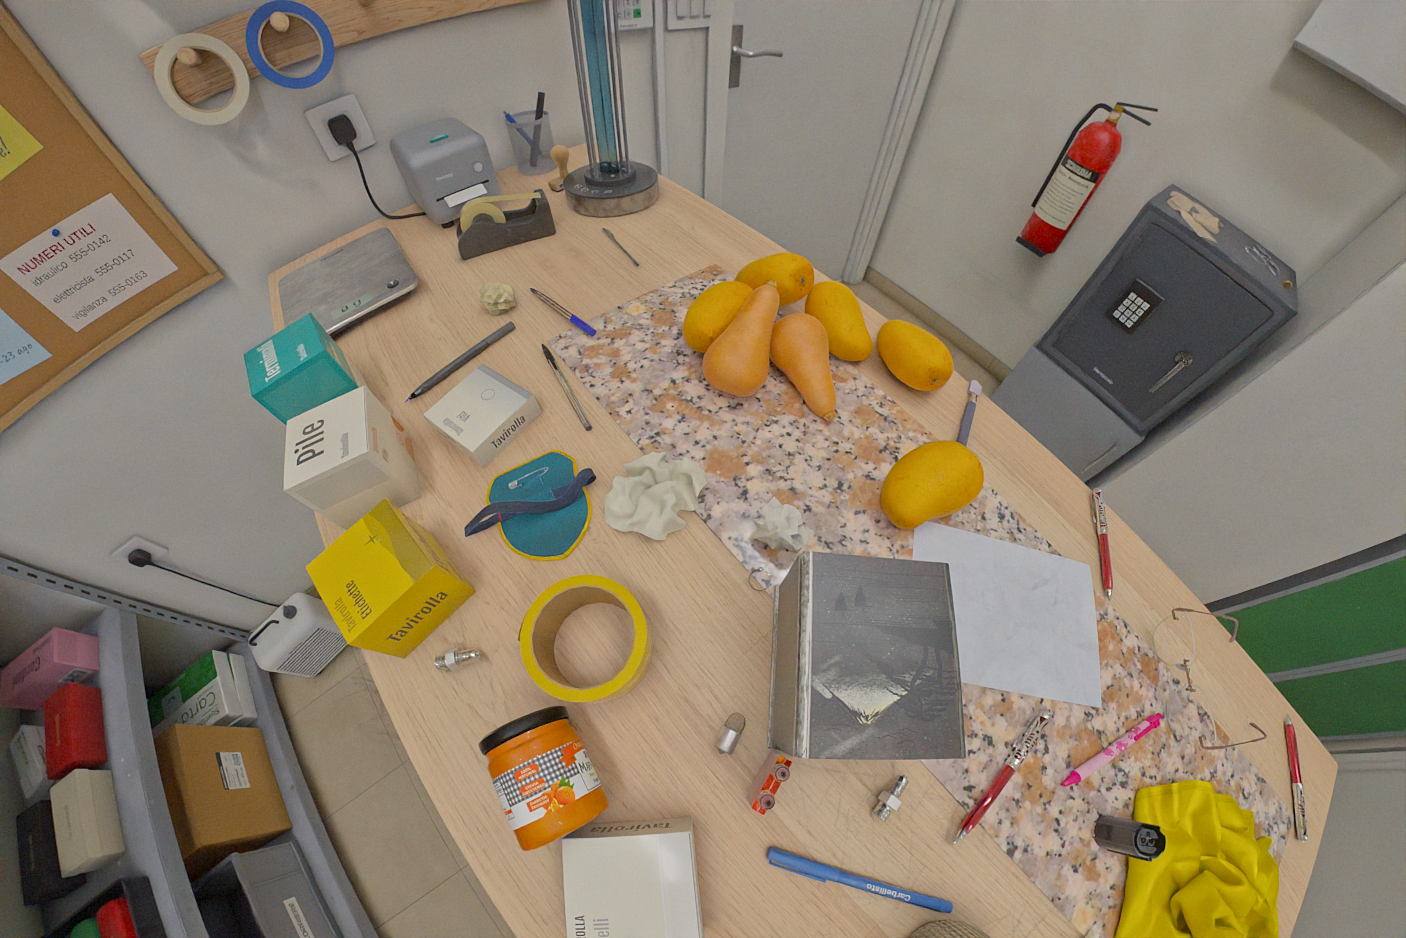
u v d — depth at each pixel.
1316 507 0.713
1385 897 0.485
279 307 0.515
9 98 0.187
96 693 0.538
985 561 0.387
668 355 0.482
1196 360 0.860
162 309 0.464
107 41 0.231
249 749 0.815
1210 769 0.297
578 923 0.215
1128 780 0.296
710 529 0.389
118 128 0.296
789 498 0.406
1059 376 1.198
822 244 1.716
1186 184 0.868
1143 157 0.913
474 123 0.631
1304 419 0.669
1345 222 0.612
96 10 0.204
